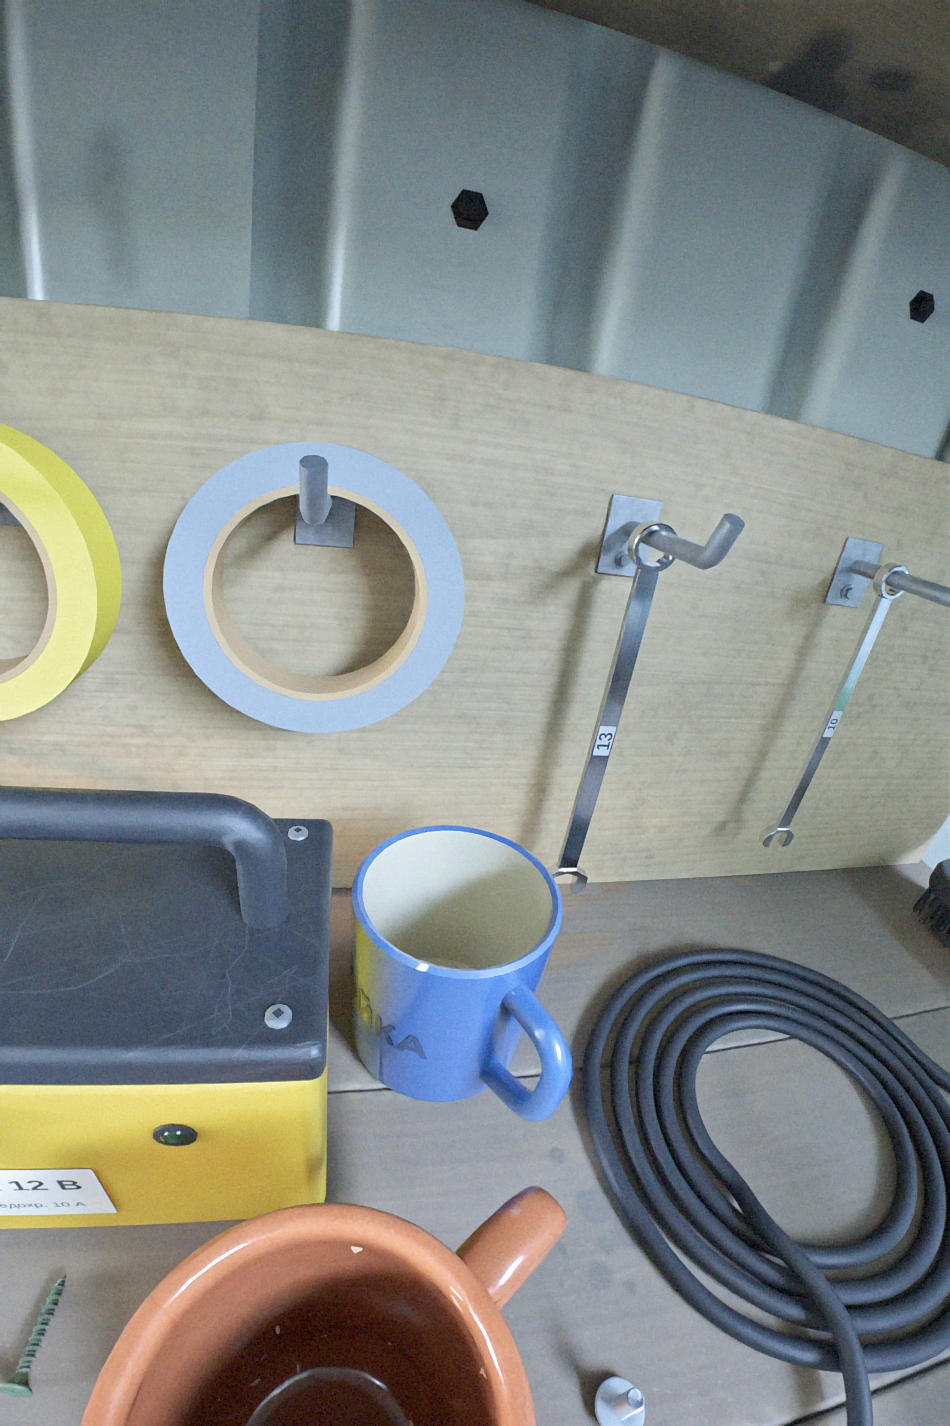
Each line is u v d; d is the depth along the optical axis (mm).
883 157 222
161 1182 162
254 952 158
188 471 220
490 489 246
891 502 281
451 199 205
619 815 352
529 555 263
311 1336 154
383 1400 148
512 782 325
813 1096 263
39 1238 172
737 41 171
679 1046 274
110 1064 126
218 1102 143
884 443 284
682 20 166
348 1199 203
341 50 180
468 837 264
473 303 225
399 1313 136
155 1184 162
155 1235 180
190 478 221
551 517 256
